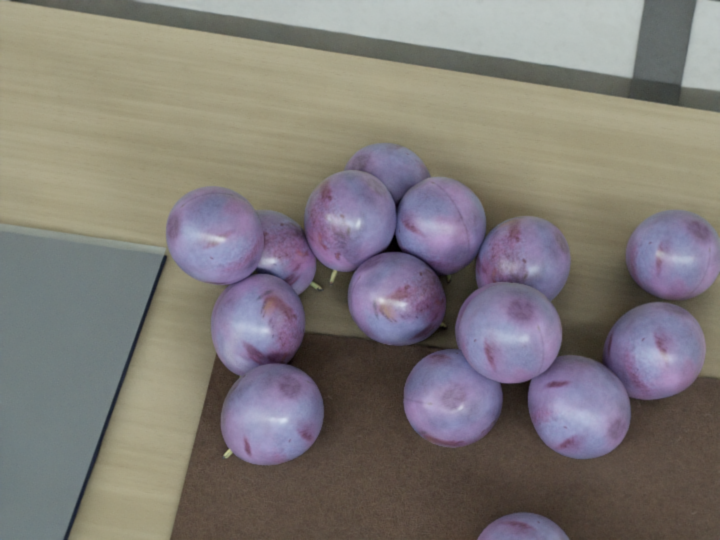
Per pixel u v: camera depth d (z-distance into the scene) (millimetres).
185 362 903
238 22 1159
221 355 876
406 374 895
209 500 848
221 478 856
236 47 1052
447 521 840
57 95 1027
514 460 862
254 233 863
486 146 1000
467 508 844
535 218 905
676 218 901
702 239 895
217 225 852
